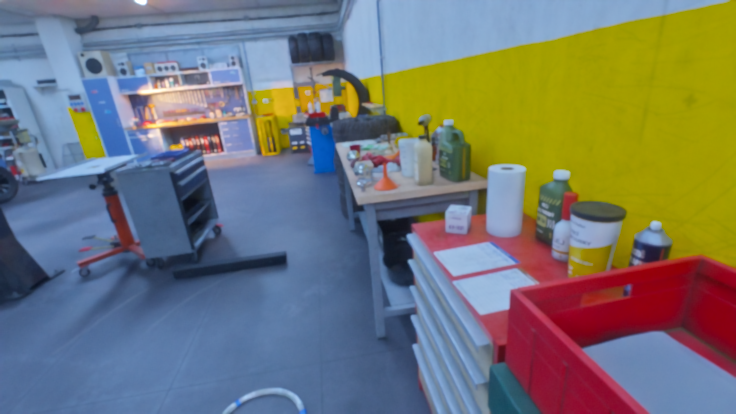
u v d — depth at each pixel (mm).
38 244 3834
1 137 7302
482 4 1543
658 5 779
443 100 2166
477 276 947
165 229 2854
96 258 3011
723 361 575
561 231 952
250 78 8026
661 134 811
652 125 830
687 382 493
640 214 893
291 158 7368
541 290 556
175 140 8264
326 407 1561
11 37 7156
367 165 1967
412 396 1576
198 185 3234
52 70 7450
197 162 3210
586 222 801
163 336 2136
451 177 1700
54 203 5502
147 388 1757
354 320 2121
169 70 7499
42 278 2919
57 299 2671
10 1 5709
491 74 1545
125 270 3040
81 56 6991
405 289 2076
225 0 6833
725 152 687
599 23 942
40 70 7419
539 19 1181
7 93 7078
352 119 3625
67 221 4542
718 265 572
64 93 7171
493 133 1596
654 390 486
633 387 493
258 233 3576
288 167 6529
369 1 4142
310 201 4439
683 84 748
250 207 4422
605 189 995
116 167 3001
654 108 820
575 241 842
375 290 1834
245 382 1738
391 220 2973
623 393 365
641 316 627
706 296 603
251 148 7999
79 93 7125
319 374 1745
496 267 981
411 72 2782
